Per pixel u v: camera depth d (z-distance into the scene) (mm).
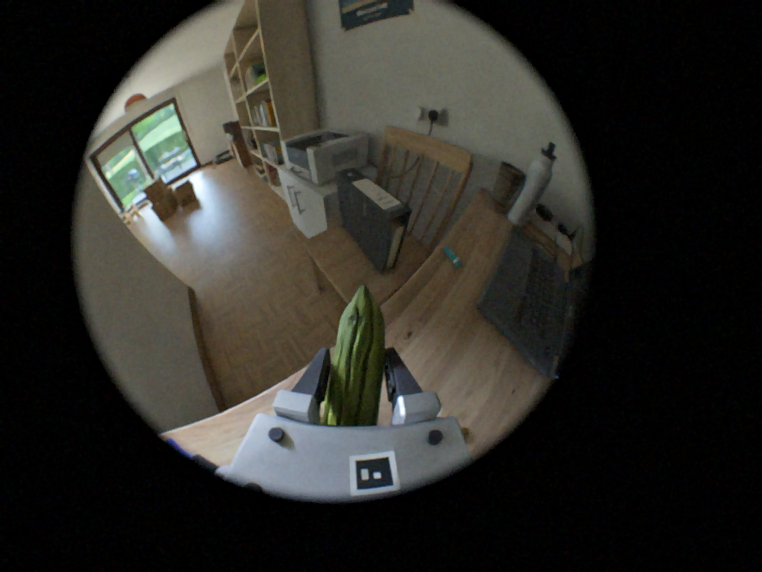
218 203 2043
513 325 164
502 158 391
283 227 1540
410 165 771
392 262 603
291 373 727
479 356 164
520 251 257
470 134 450
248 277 1183
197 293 1089
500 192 343
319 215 878
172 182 3356
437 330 210
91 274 224
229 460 80
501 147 374
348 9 375
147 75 876
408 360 188
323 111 1039
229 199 2070
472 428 91
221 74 2530
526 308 173
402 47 406
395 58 465
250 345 835
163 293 705
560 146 178
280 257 1296
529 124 242
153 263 728
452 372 161
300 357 790
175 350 539
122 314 325
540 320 146
